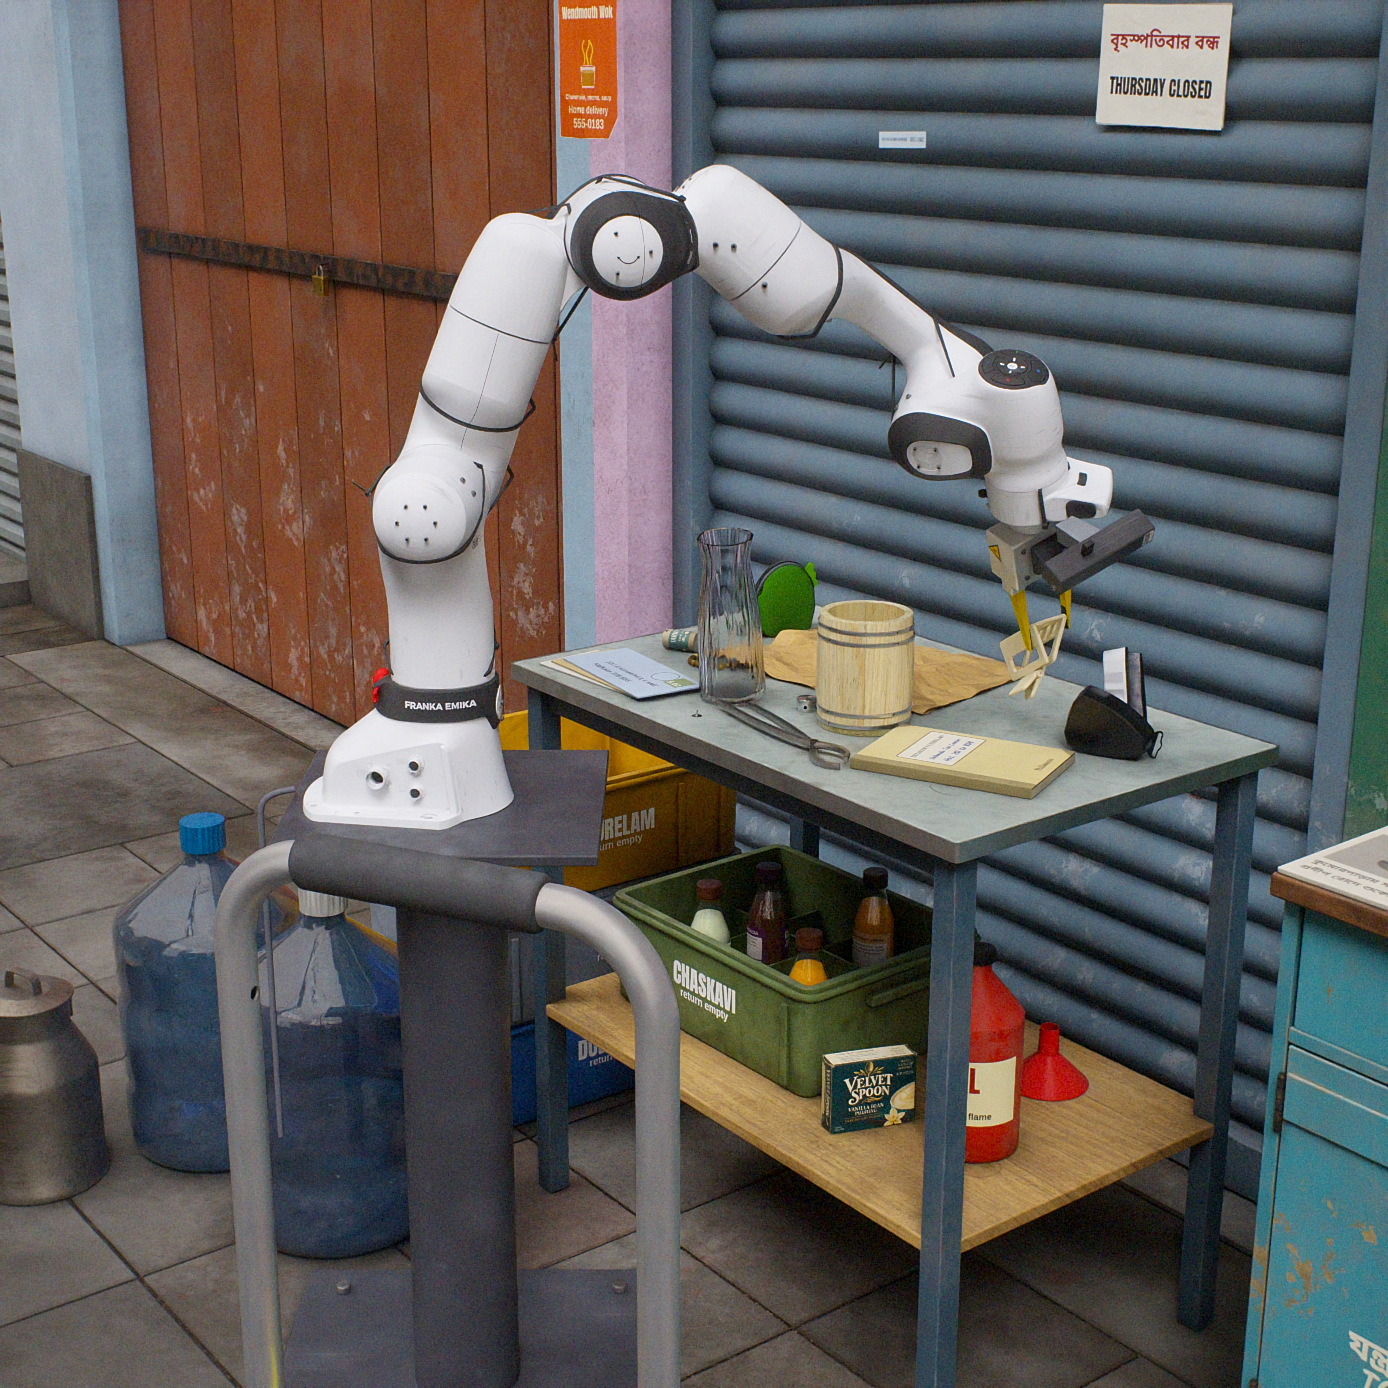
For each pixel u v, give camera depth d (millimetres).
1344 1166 2007
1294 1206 2065
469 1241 2344
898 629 2365
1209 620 2775
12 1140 2822
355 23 4270
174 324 5244
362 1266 2709
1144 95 2705
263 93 4644
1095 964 3074
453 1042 2271
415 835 2147
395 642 2168
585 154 3488
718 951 2616
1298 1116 2035
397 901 1033
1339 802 2611
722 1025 2643
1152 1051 3001
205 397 5172
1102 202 2795
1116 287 2820
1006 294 2968
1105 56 2745
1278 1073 2052
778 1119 2495
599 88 3422
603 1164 2962
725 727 2425
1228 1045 2466
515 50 3828
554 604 4055
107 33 5183
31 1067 2813
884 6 3078
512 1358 2428
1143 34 2689
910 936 2759
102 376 5378
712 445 3571
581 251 1993
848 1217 2825
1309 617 2659
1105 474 2201
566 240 2058
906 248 3109
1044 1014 3162
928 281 3093
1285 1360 2110
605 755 2396
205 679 5281
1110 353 2843
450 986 2251
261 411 4935
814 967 2548
